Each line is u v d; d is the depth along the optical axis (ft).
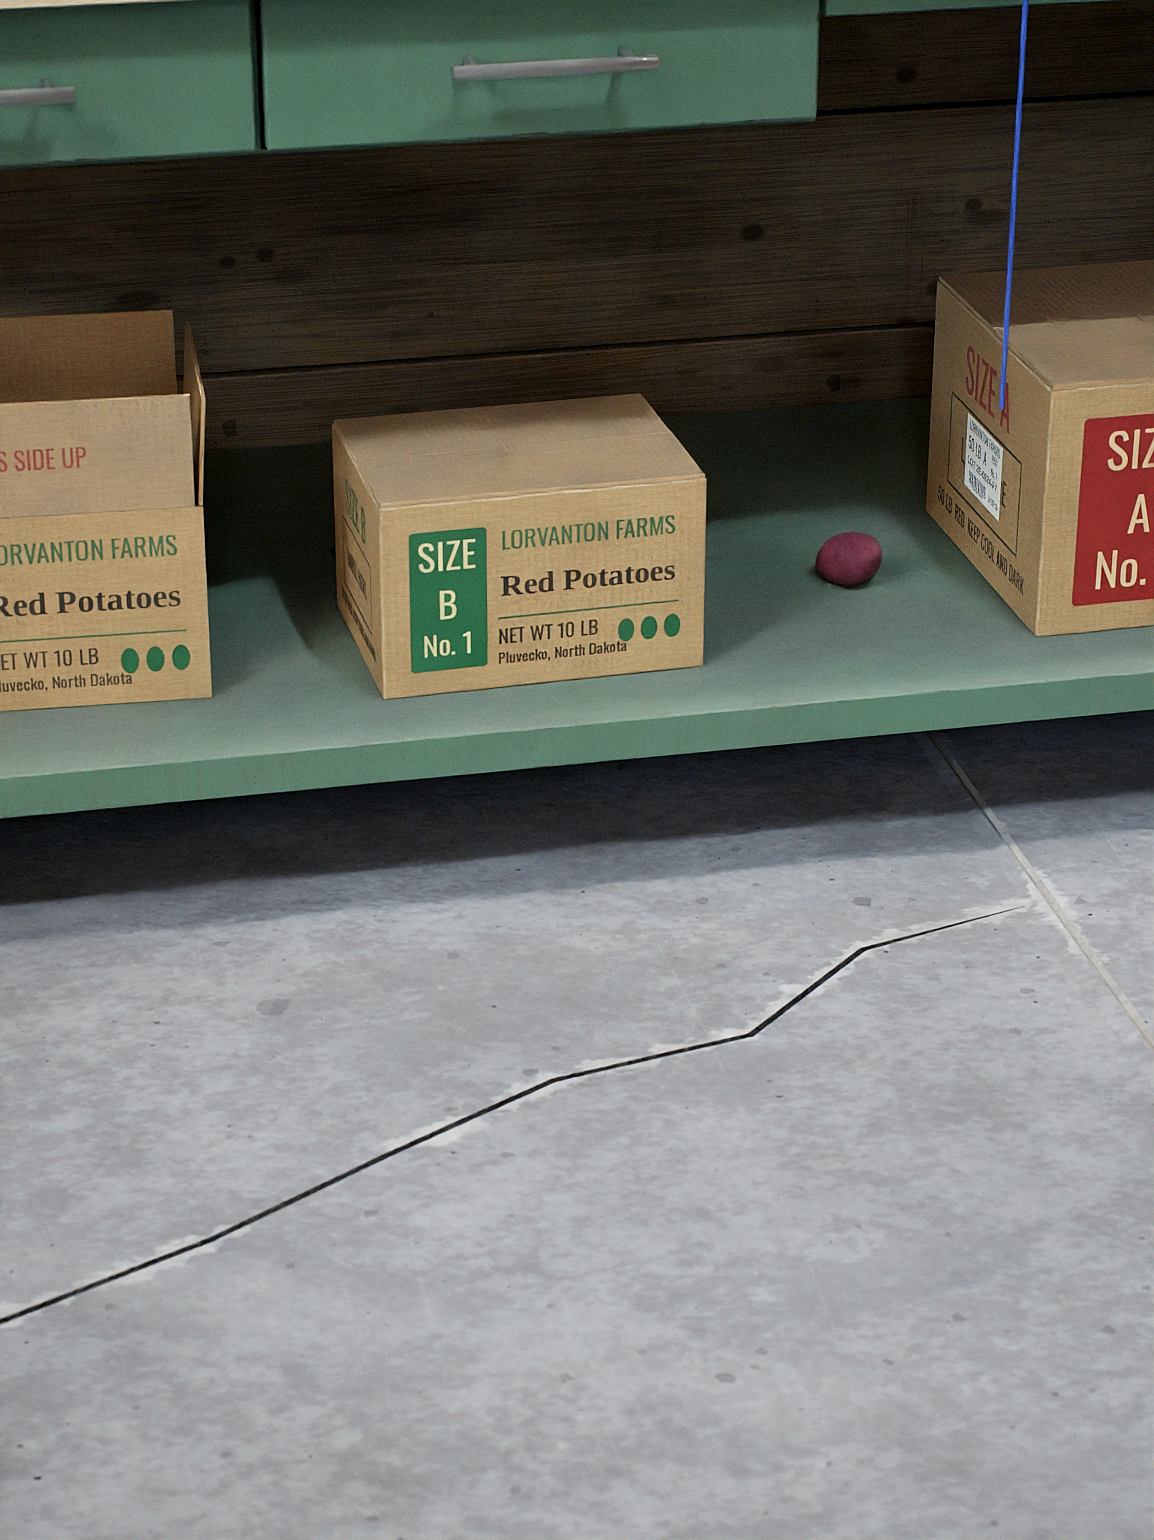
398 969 10.233
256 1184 9.217
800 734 10.582
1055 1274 8.867
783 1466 8.163
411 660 10.512
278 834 10.992
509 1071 9.726
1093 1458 8.194
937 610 11.156
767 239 12.588
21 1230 9.024
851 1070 9.742
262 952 10.321
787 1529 7.959
